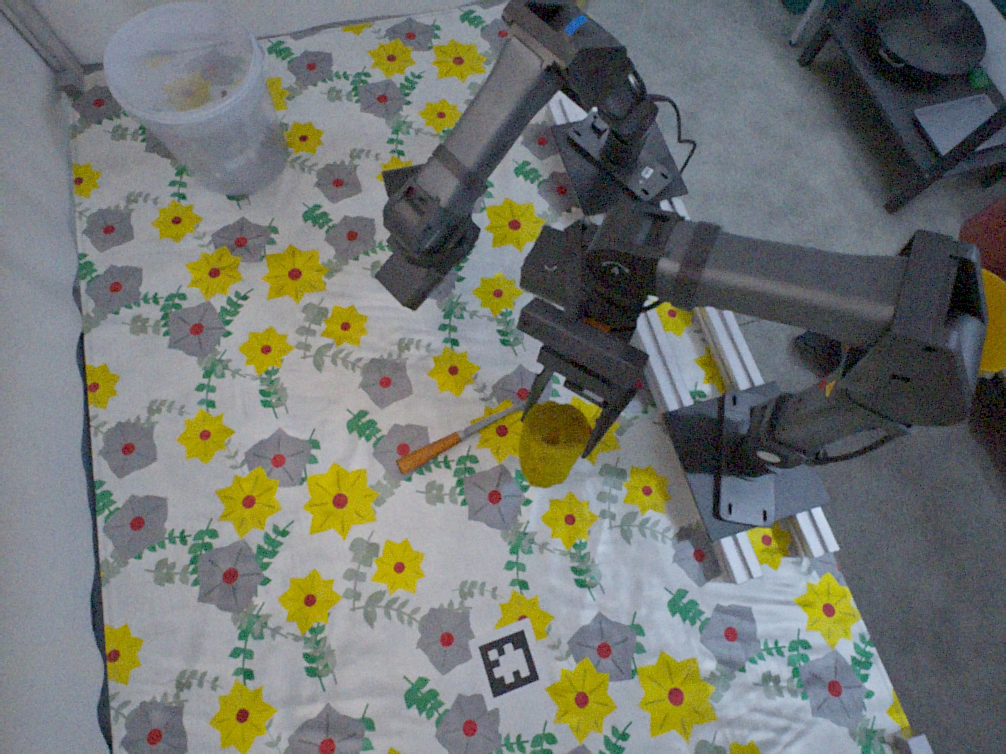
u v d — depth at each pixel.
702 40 2.286
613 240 0.456
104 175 0.915
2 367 0.660
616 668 0.728
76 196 0.899
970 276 0.378
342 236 0.905
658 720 0.711
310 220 0.911
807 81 2.249
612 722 0.707
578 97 0.614
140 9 0.929
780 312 0.415
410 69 1.024
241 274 0.873
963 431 1.807
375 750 0.682
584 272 0.513
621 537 0.781
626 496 0.800
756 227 2.010
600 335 0.503
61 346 0.789
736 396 0.799
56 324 0.780
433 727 0.694
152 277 0.862
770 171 2.094
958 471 1.762
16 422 0.667
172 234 0.888
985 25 2.079
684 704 0.719
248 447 0.789
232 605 0.724
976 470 1.767
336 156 0.954
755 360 1.842
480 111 0.547
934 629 1.606
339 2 1.017
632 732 0.705
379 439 0.804
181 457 0.779
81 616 0.694
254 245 0.891
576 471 0.807
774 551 0.788
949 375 0.366
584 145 0.924
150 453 0.778
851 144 2.159
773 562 0.783
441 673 0.713
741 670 0.736
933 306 0.355
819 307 0.393
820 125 2.180
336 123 0.976
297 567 0.743
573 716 0.707
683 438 0.784
